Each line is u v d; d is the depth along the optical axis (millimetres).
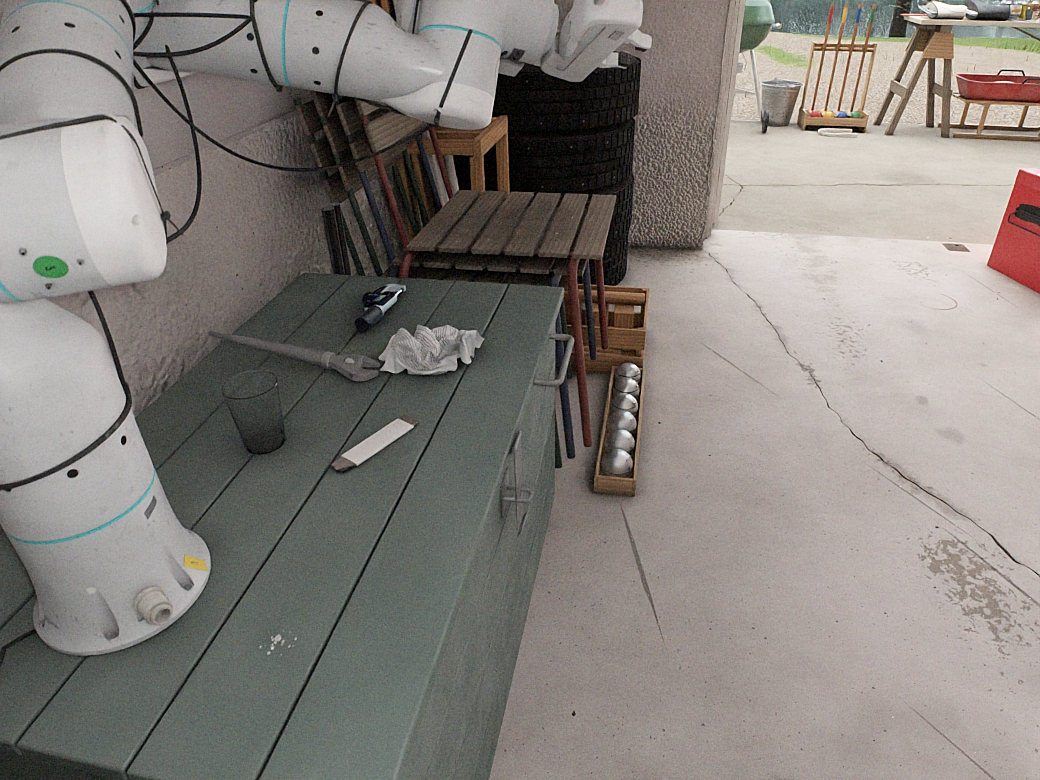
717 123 2576
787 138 4553
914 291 2455
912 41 4572
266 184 1307
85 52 520
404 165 1817
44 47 501
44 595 573
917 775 999
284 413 900
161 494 614
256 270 1298
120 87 538
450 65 755
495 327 1097
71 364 496
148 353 1028
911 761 1018
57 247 435
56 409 491
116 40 568
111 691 554
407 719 531
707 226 2915
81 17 544
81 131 437
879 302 2381
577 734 1074
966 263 2671
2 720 531
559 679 1159
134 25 639
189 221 622
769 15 4336
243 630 606
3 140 423
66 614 575
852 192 3494
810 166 3936
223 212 1181
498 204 1608
